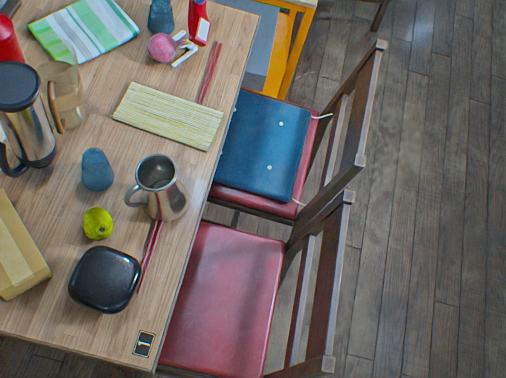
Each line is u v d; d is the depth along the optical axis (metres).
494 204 2.217
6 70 0.978
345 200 1.187
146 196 1.133
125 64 1.368
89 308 1.048
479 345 1.942
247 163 1.563
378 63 1.390
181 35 1.423
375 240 2.056
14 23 1.366
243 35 1.473
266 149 1.595
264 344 1.376
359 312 1.922
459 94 2.446
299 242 1.436
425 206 2.159
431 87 2.437
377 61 1.392
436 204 2.171
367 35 2.511
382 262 2.021
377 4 2.610
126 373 1.611
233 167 1.550
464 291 2.025
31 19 1.380
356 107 1.398
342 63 2.412
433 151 2.283
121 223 1.184
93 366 1.701
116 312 1.050
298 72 2.348
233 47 1.449
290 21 2.267
